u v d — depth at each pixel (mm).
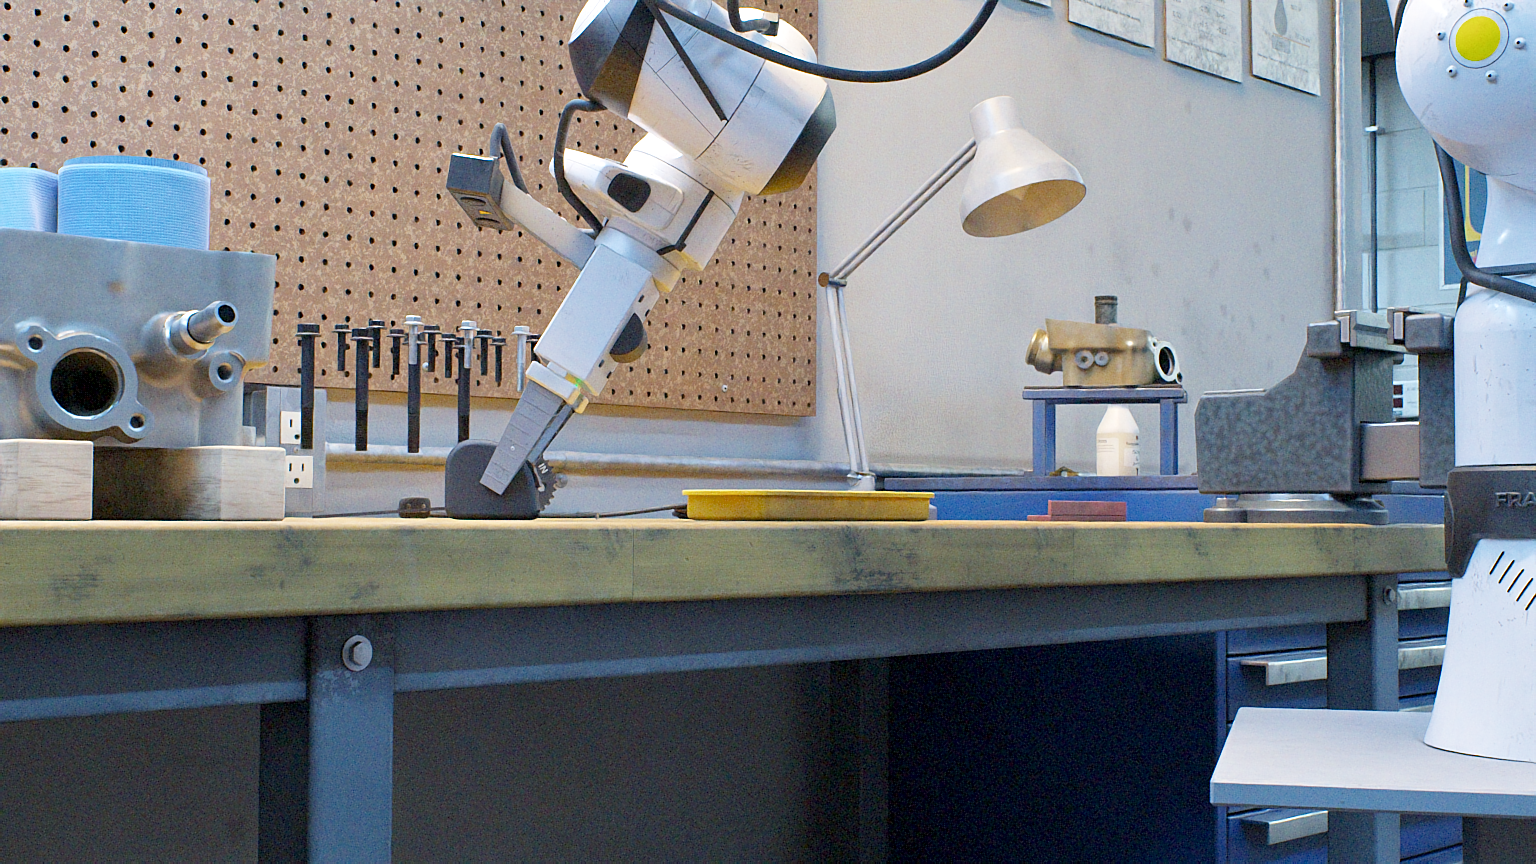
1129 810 2130
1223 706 2072
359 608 946
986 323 2572
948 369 2511
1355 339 1681
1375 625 1803
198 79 1713
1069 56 2727
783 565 1164
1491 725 942
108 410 980
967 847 2277
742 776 2217
